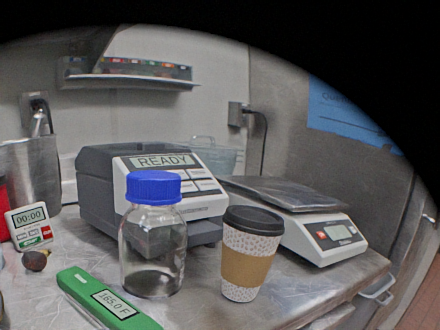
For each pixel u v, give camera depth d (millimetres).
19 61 442
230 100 749
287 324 301
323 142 627
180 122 771
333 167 654
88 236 455
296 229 370
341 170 633
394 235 571
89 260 393
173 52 547
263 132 814
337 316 384
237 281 291
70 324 295
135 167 330
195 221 376
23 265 362
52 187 492
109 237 449
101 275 363
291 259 397
